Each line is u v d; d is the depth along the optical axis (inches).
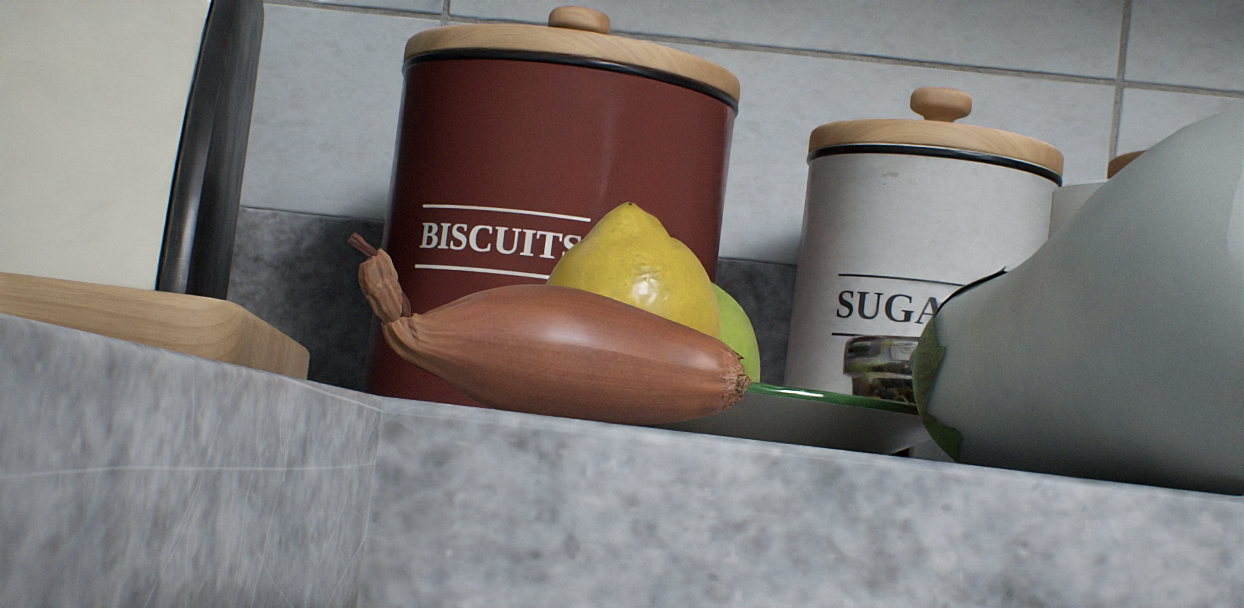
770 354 37.86
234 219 37.01
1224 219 15.03
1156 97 38.07
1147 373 15.54
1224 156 15.30
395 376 32.63
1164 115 38.03
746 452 14.51
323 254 38.79
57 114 28.71
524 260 31.84
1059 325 16.48
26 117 28.59
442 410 14.75
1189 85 38.06
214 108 29.08
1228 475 15.95
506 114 32.11
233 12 30.67
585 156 31.99
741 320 29.79
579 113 32.01
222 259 34.93
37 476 8.51
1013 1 38.48
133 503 9.72
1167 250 15.28
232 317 17.54
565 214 31.89
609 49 32.11
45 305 17.21
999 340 17.90
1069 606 14.21
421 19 39.50
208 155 28.70
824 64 38.70
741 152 38.70
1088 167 38.08
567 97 32.02
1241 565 14.13
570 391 16.66
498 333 16.54
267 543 12.13
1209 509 14.18
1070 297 16.29
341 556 14.02
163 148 28.74
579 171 31.96
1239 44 38.03
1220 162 15.28
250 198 39.51
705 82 33.06
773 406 20.62
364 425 14.26
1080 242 16.35
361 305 38.65
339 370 38.58
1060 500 14.27
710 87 33.18
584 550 14.55
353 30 39.59
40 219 27.99
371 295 16.60
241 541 11.59
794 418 20.83
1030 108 38.27
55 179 28.22
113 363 9.25
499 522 14.62
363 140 39.40
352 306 38.66
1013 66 38.38
